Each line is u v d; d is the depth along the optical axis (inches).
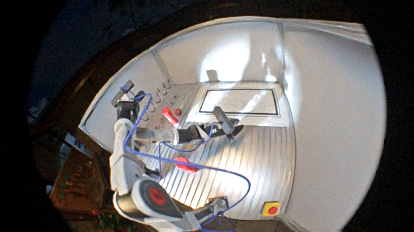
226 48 24.95
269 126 19.63
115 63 104.29
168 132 12.92
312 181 4.23
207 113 27.13
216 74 33.98
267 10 75.62
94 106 13.18
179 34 23.02
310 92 9.18
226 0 66.66
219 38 22.82
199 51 28.21
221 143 20.65
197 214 4.75
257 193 11.31
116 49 60.53
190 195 14.50
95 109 13.57
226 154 18.72
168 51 30.33
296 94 15.33
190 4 106.40
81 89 47.87
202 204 12.65
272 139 17.11
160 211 2.31
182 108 31.95
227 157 18.26
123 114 6.80
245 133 20.33
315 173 4.42
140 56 25.05
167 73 39.14
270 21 12.54
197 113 28.25
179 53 30.36
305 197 3.68
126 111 7.35
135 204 1.99
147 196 2.58
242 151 18.03
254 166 15.55
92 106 12.04
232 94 28.95
